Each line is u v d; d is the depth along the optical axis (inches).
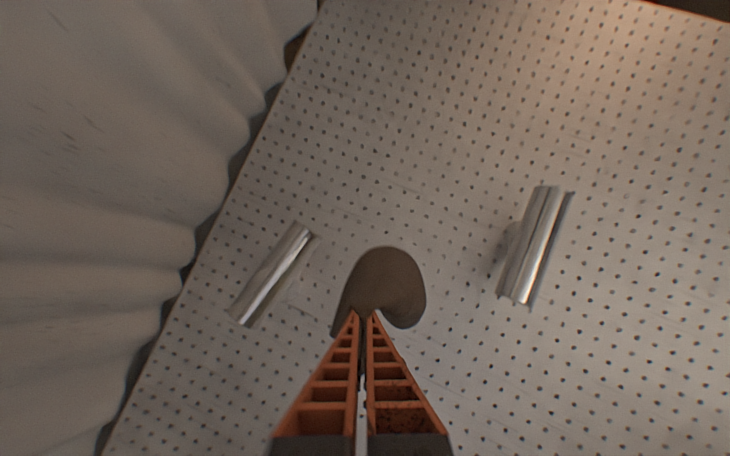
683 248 20.01
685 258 19.76
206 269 22.91
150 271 20.52
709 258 19.62
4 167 11.89
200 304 22.55
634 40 22.28
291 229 18.73
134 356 24.28
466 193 21.82
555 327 19.91
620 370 19.17
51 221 13.84
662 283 19.67
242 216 23.26
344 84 24.09
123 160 15.36
